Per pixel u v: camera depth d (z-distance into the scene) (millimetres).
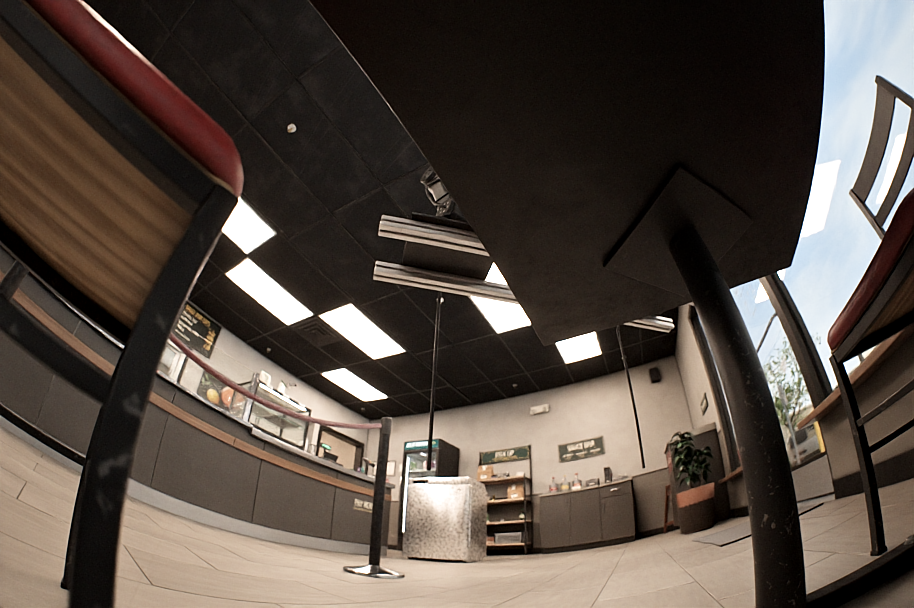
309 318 4453
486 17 331
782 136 367
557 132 458
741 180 462
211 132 186
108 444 89
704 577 583
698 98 369
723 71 321
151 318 131
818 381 993
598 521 3730
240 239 3347
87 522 63
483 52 371
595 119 433
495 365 5230
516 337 4636
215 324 4603
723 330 430
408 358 5144
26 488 300
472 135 473
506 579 1459
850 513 401
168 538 754
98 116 112
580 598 765
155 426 1672
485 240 632
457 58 380
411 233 663
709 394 3129
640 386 5041
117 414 99
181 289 152
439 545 2991
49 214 187
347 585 986
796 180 425
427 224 675
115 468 87
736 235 549
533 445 5407
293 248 3480
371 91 2222
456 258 753
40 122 111
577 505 4014
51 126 119
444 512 3213
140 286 284
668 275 658
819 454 959
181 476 1712
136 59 127
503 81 403
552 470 4995
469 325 4452
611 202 547
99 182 175
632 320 805
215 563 704
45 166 144
